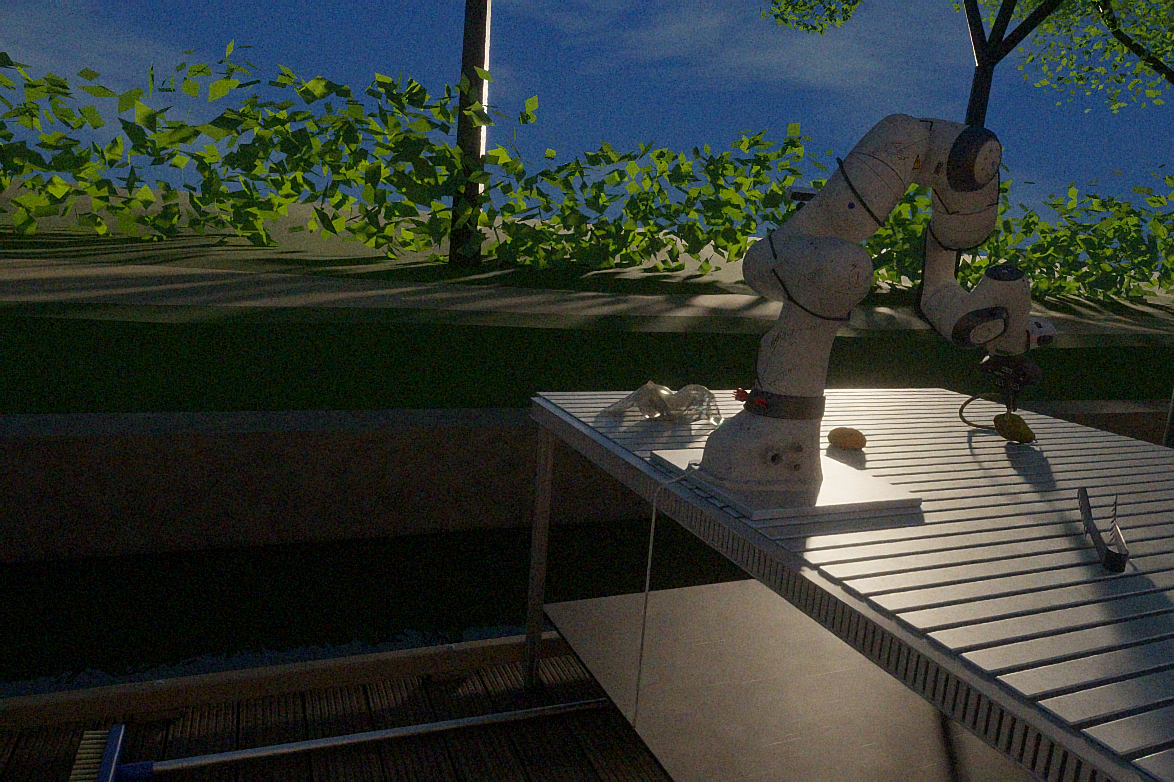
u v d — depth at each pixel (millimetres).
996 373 1705
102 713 1783
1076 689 759
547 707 1952
